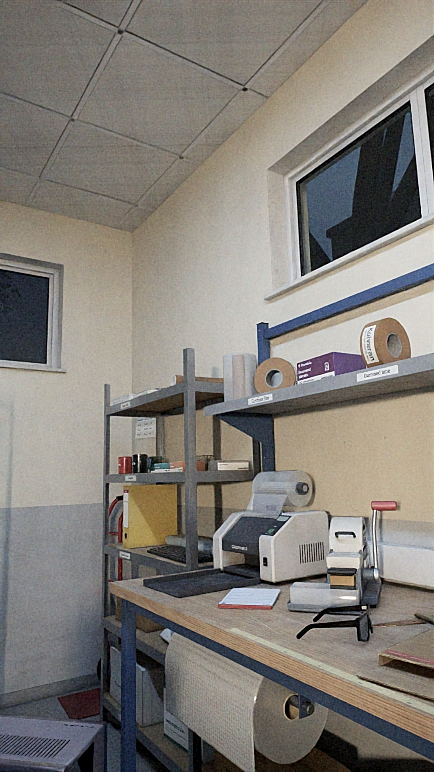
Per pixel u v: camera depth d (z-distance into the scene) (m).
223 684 1.480
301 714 1.370
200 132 2.769
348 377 1.494
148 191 3.323
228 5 2.024
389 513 1.760
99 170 3.087
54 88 2.432
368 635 1.128
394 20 1.898
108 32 2.133
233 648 1.190
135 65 2.307
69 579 3.249
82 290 3.597
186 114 2.628
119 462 2.908
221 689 1.479
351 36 2.080
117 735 2.588
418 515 1.666
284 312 2.309
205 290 2.908
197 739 1.976
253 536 1.830
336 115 2.135
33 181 3.183
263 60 2.298
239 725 1.395
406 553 1.612
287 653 1.056
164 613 1.478
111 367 3.623
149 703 2.397
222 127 2.732
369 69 1.985
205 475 2.178
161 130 2.744
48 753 1.494
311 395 1.776
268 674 1.147
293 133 2.347
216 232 2.853
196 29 2.130
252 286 2.530
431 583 1.533
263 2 2.015
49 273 3.603
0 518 3.090
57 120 2.648
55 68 2.313
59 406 3.385
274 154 2.457
